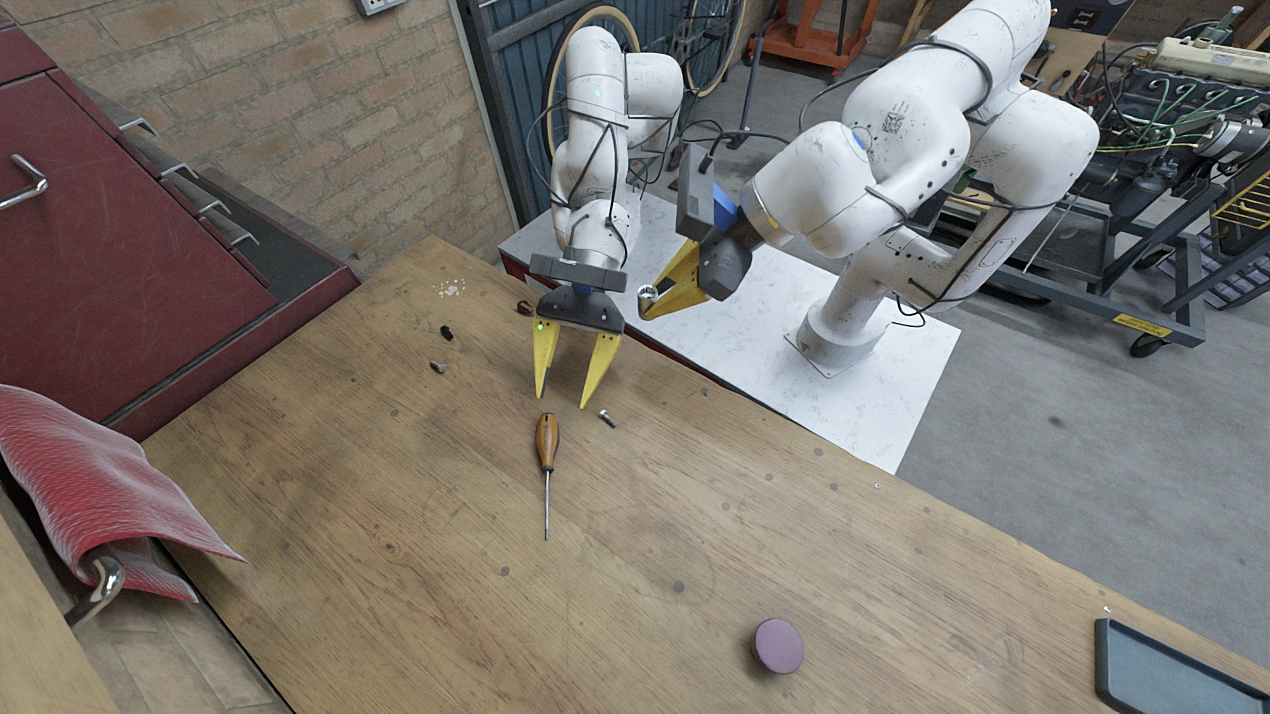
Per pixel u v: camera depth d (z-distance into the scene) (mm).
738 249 466
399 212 1625
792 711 463
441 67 1505
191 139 1076
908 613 511
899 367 831
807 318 811
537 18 1678
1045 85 1393
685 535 567
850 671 482
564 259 537
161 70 984
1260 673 472
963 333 1865
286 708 481
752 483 604
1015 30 381
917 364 834
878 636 499
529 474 619
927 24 3119
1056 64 1348
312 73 1216
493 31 1588
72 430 496
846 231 397
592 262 592
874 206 387
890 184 391
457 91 1594
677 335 889
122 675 373
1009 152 444
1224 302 1918
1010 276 1783
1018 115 434
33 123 462
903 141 393
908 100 381
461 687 482
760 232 438
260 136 1185
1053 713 457
